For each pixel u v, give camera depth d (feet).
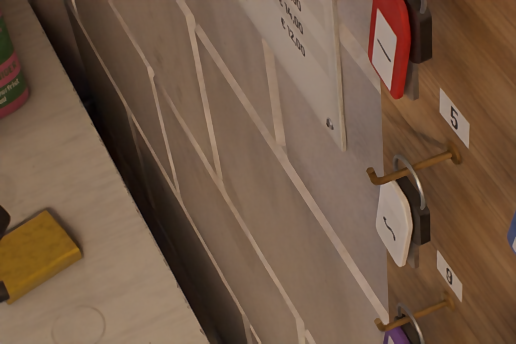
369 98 2.043
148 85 4.122
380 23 1.422
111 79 4.937
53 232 4.148
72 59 5.578
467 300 1.794
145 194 5.379
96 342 3.940
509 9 1.299
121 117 5.086
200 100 3.390
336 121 2.224
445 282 1.854
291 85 2.460
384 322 2.527
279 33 2.340
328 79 2.168
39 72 4.693
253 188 3.198
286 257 3.161
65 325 3.990
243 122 2.996
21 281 4.039
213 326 5.099
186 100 3.585
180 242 4.943
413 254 1.713
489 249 1.631
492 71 1.400
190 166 3.976
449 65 1.508
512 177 1.467
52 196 4.320
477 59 1.425
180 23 3.222
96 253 4.153
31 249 4.114
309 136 2.489
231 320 4.497
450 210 1.709
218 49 2.937
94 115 5.879
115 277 4.086
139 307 4.005
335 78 2.128
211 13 2.856
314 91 2.278
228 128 3.188
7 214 2.765
